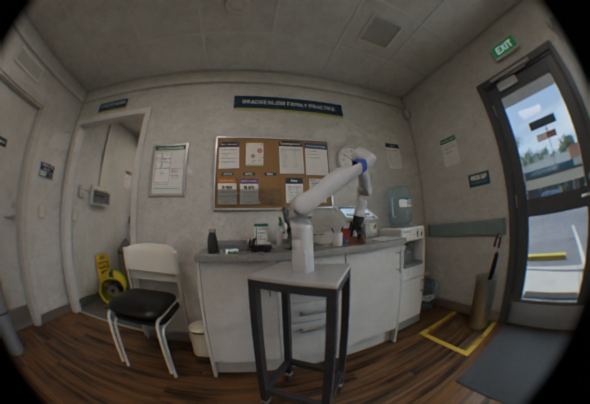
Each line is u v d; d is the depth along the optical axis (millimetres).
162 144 1448
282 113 1718
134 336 1058
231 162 1540
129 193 2661
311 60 1622
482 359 458
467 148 1272
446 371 562
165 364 845
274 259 1018
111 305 729
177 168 1454
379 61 1540
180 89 1563
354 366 935
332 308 569
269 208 1538
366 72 1736
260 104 1684
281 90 1760
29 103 470
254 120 1654
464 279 1225
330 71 1774
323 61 1629
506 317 626
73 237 1271
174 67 1495
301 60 1624
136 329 1178
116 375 519
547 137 416
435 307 1450
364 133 1867
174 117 1514
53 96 766
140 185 1368
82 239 1430
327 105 1825
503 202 908
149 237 1323
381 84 1906
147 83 1501
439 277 1549
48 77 596
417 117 1892
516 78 560
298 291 634
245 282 1004
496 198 982
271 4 980
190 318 1278
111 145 2063
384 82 1861
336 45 1398
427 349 871
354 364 958
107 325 1040
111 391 361
